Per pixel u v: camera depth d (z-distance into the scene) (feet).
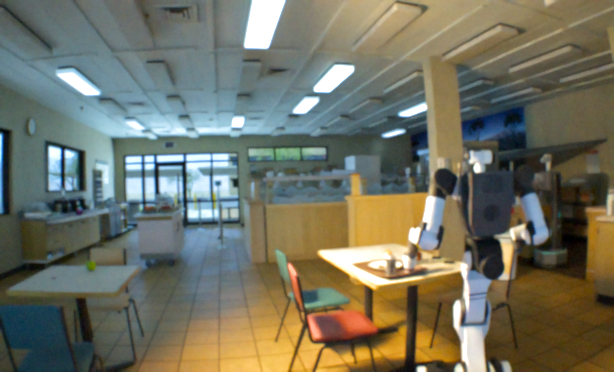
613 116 17.234
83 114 23.169
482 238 5.323
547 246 15.415
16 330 4.013
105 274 7.213
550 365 6.505
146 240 18.672
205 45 13.437
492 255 4.858
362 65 16.837
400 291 13.762
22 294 5.386
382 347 8.881
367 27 12.395
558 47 12.861
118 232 30.499
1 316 3.901
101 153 31.400
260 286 15.359
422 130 39.512
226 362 8.245
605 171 18.116
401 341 9.146
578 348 6.899
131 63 14.478
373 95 22.996
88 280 6.611
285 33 12.823
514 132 26.506
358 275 7.230
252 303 13.019
